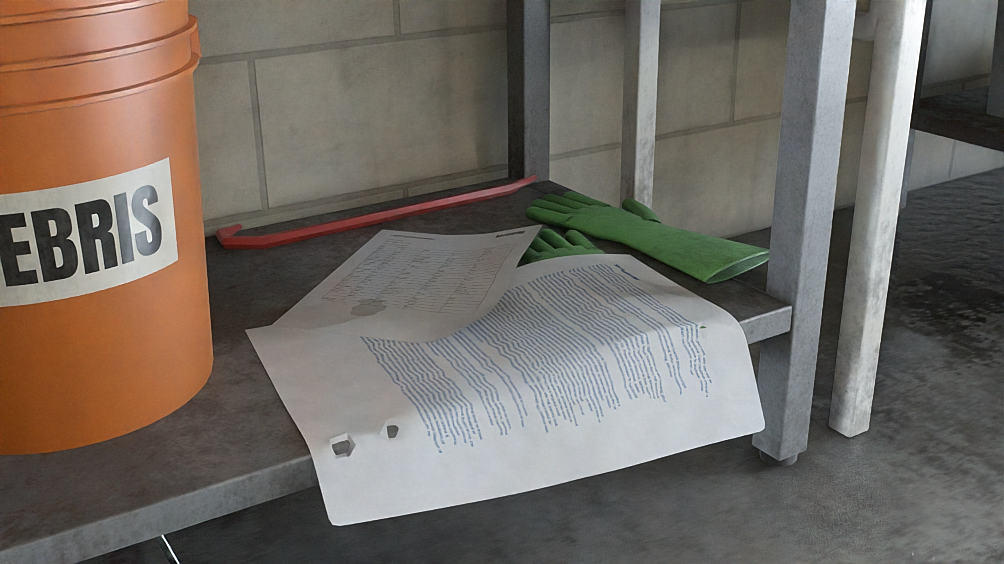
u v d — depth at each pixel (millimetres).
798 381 1170
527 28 1444
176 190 885
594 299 1109
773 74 1822
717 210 1856
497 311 1117
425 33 1453
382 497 871
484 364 1005
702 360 1033
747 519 1121
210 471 847
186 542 1097
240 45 1324
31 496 818
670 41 1680
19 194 785
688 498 1158
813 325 1152
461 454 914
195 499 824
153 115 840
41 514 796
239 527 1120
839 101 1060
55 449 877
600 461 962
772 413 1191
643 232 1287
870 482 1181
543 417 955
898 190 1163
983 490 1163
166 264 888
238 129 1358
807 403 1191
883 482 1180
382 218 1373
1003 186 2141
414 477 889
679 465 1218
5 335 827
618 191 1724
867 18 1435
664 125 1730
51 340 838
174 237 892
